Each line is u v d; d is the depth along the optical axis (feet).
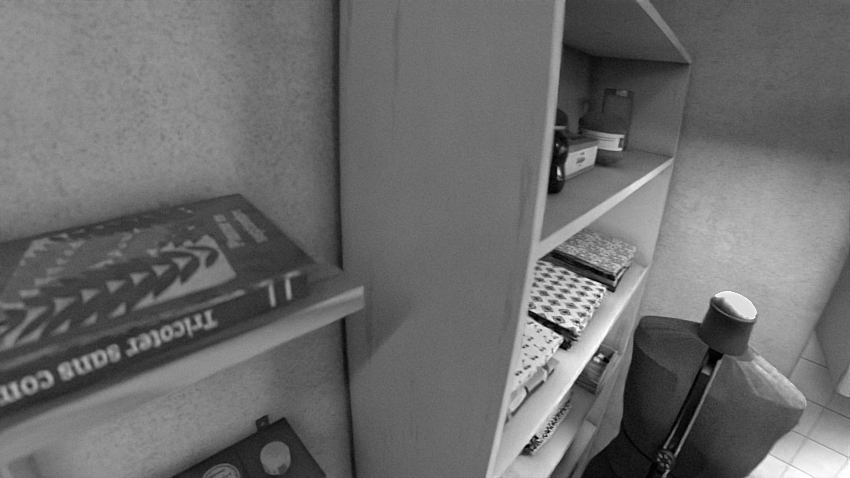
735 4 2.477
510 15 0.895
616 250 3.224
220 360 0.706
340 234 1.843
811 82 2.215
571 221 1.250
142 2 0.984
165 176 1.188
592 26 1.919
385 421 1.847
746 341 1.895
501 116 0.991
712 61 2.715
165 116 1.136
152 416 1.334
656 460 2.160
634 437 2.369
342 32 1.444
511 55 0.923
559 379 2.013
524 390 1.820
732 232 2.868
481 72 1.006
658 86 2.971
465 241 1.189
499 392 1.203
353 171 1.579
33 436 0.472
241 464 1.562
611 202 1.599
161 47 1.065
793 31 2.227
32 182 0.893
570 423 2.956
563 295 2.595
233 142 1.342
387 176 1.415
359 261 1.689
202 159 1.271
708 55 2.727
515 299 1.083
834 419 2.396
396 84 1.273
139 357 0.617
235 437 1.664
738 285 2.894
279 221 1.580
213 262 0.813
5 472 0.851
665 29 1.762
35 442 0.475
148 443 1.340
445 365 1.388
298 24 1.391
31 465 0.995
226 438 1.626
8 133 0.822
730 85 2.653
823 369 2.429
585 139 2.014
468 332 1.260
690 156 3.032
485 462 1.327
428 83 1.163
